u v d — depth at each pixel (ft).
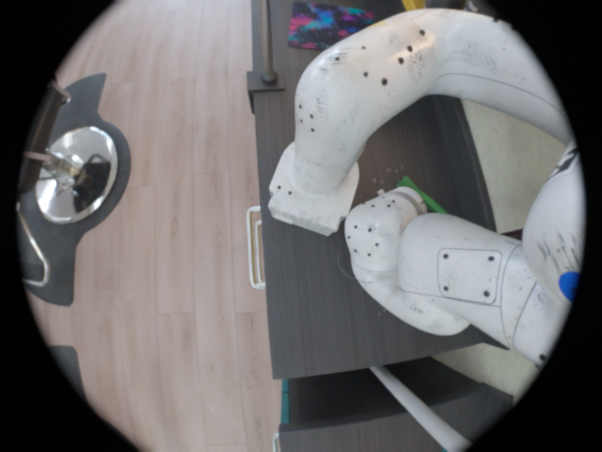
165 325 3.749
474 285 0.559
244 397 3.592
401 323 1.332
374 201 1.032
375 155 1.539
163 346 3.677
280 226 1.409
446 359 1.792
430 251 0.685
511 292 0.482
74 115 4.403
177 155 4.364
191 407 3.502
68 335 3.571
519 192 1.118
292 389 1.725
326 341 1.291
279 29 1.722
